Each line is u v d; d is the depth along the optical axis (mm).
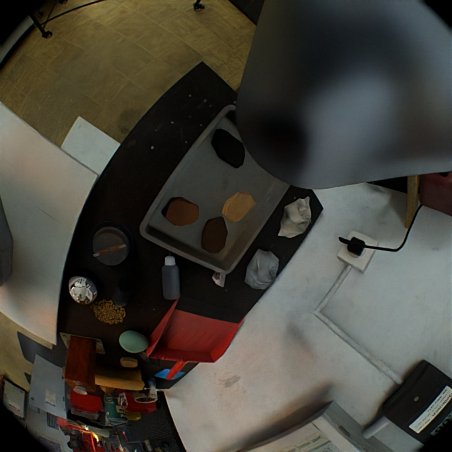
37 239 172
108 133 779
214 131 287
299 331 380
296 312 418
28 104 361
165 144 262
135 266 305
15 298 144
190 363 488
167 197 291
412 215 246
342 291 359
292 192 424
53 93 458
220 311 446
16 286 147
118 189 250
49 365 692
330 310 356
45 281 192
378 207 381
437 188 159
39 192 158
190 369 504
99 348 307
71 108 586
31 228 161
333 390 224
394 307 241
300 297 435
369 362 213
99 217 246
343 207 473
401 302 233
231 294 445
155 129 245
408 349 162
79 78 522
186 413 395
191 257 310
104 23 374
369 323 267
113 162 231
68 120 606
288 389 293
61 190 181
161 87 817
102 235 239
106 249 247
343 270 373
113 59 580
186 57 788
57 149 157
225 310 456
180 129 264
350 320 305
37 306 184
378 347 219
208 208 333
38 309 185
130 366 360
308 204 441
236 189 347
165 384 485
